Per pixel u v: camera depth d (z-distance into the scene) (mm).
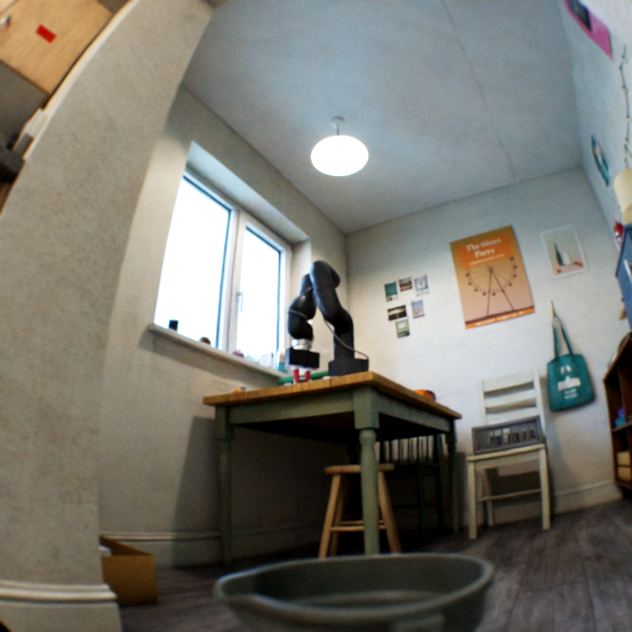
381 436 2511
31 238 591
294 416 1496
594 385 2139
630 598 483
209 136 2157
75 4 978
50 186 639
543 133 2377
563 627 488
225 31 1711
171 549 1288
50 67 912
